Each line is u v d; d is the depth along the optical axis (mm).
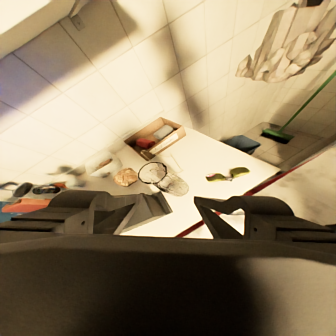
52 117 419
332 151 299
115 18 320
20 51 290
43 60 316
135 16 334
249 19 483
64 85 372
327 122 996
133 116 565
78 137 517
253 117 1205
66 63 340
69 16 276
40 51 304
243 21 478
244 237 53
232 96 799
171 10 359
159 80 496
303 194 276
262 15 495
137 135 569
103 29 325
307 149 1101
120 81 434
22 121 389
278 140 1195
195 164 436
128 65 410
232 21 459
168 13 361
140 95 506
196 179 404
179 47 441
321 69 794
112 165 513
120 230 82
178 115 697
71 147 535
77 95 406
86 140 544
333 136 983
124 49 375
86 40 325
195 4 374
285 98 1068
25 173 525
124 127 586
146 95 518
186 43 442
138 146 549
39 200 413
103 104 465
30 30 213
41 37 289
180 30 405
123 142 616
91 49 342
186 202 375
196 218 342
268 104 1144
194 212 352
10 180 517
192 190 389
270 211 51
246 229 52
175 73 506
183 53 462
